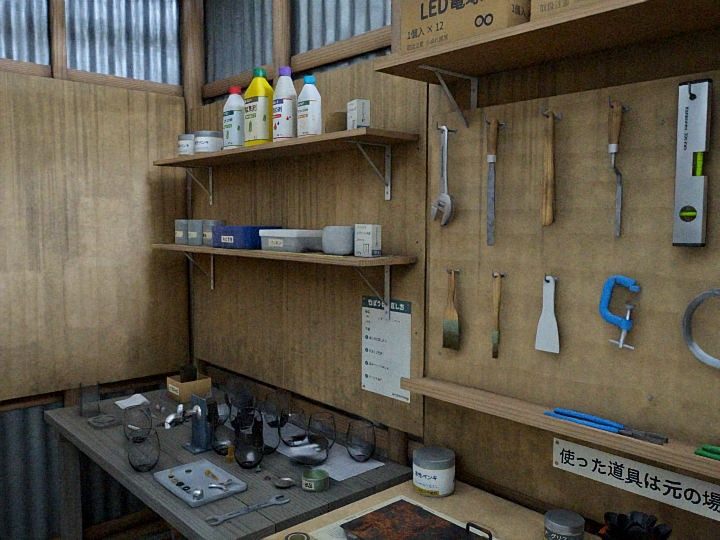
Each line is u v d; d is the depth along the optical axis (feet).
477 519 4.824
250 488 5.515
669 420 4.063
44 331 7.854
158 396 8.357
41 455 8.184
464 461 5.494
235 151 6.815
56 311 7.934
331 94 6.582
